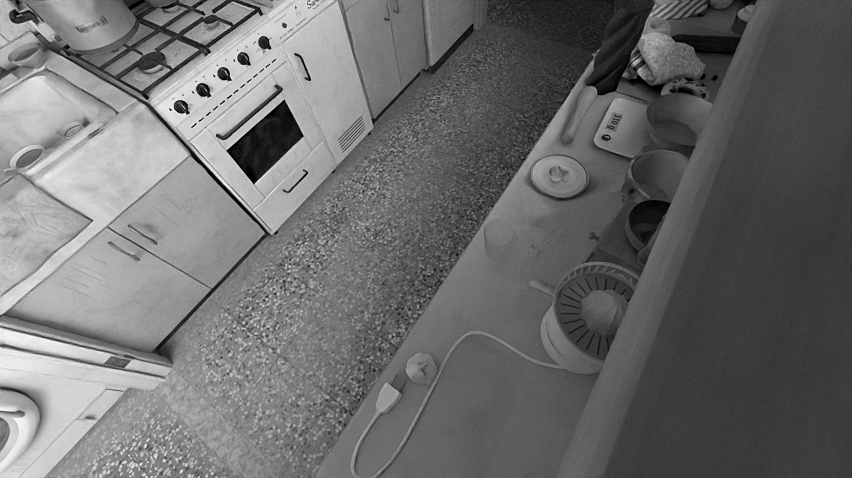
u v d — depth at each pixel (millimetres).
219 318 1634
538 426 553
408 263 1684
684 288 69
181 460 1365
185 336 1606
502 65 2312
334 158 1900
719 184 80
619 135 795
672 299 69
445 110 2158
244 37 1211
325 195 1925
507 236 718
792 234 73
